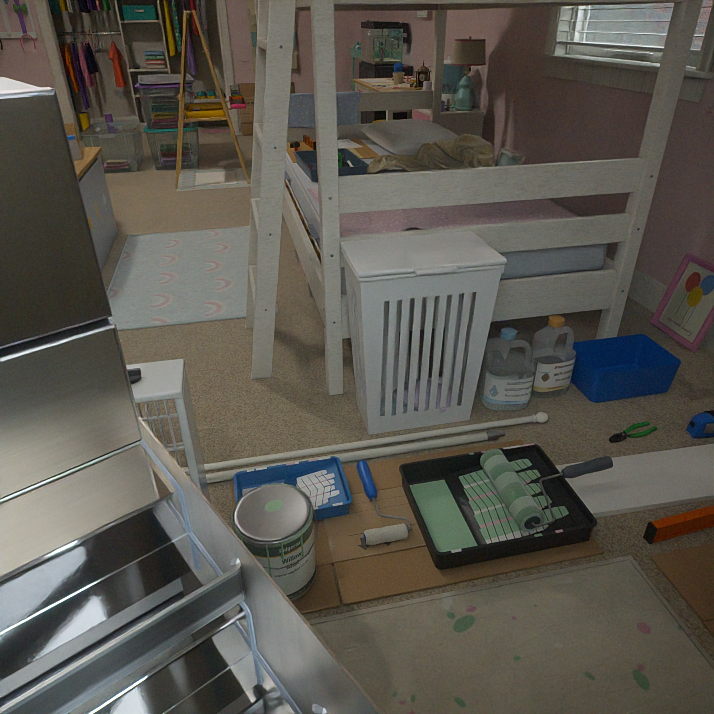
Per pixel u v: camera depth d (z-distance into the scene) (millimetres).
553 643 1131
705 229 2081
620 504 1427
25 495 489
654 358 1932
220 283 2664
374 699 1041
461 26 3908
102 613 448
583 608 1196
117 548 473
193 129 4530
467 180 1625
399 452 1613
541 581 1254
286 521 1150
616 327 1996
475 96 3552
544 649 1120
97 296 468
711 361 2042
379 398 1633
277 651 424
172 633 399
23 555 434
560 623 1168
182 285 2648
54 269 439
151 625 383
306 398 1866
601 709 1023
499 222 1901
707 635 1144
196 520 487
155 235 3262
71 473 512
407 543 1338
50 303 446
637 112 2351
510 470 1412
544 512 1364
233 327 2298
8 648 424
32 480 494
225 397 1875
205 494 1121
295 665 399
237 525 1141
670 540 1350
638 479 1503
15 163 395
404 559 1299
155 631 387
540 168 1655
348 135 3360
